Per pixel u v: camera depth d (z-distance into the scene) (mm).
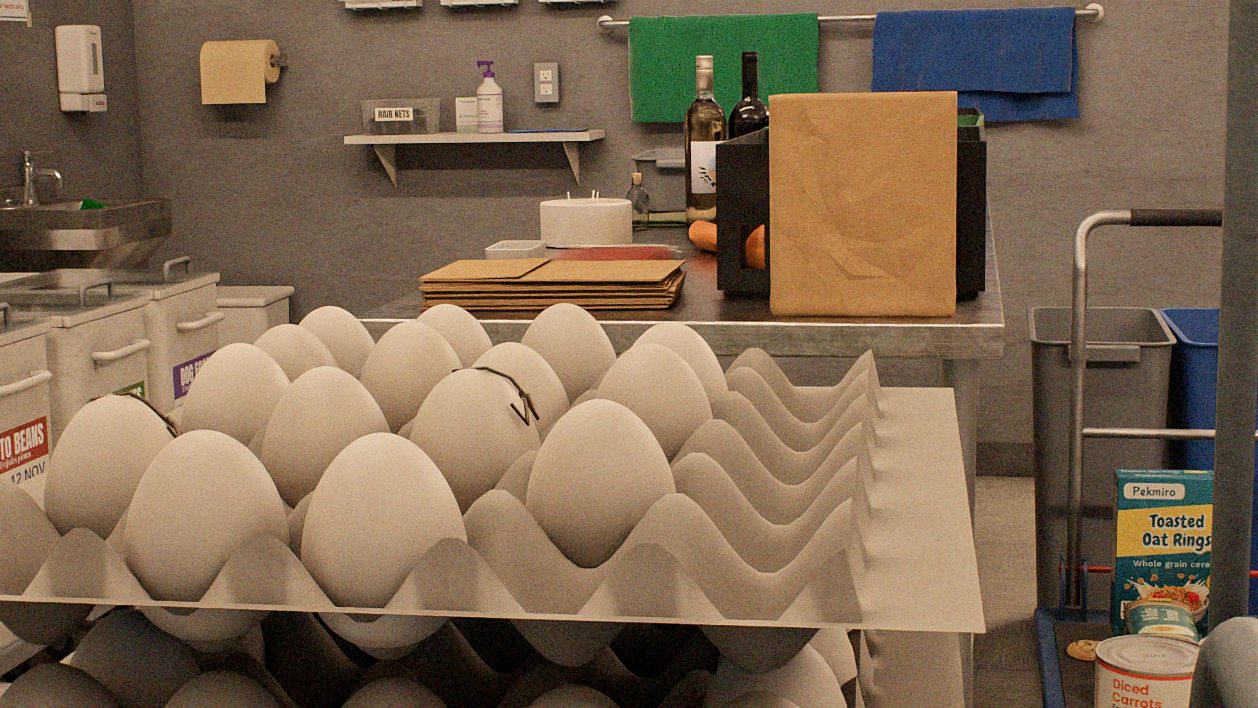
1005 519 4449
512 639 610
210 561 427
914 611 404
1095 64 4682
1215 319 3547
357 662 608
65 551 430
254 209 5230
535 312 2050
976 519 4456
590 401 474
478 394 518
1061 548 3247
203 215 5266
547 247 2797
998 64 4645
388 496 422
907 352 1907
